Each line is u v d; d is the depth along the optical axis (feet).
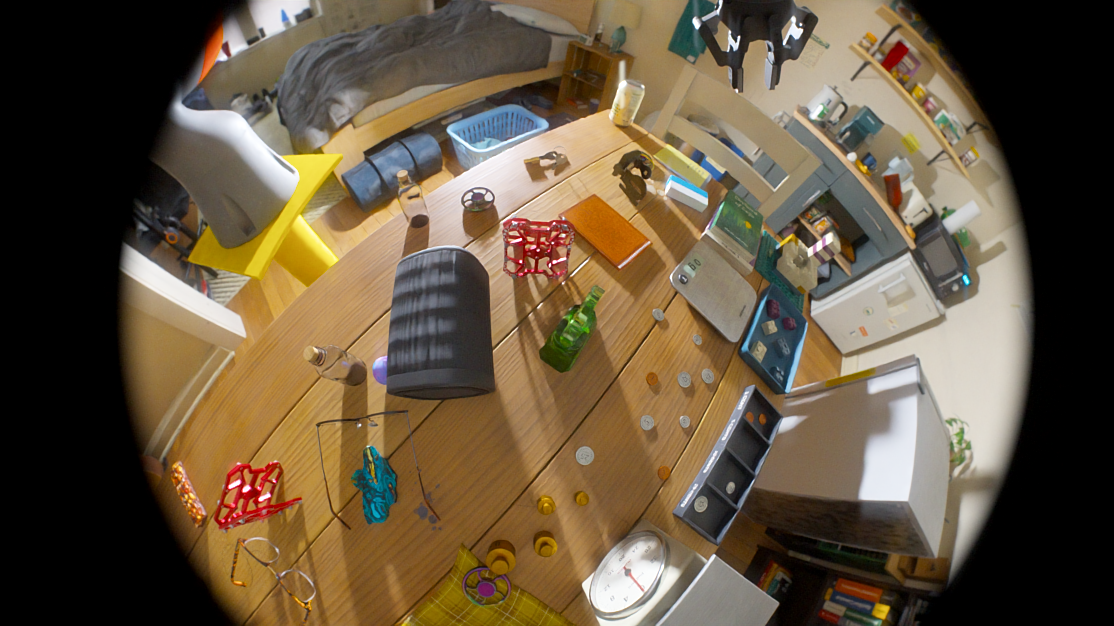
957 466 1.346
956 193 2.059
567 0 4.443
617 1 3.655
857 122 2.675
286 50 4.076
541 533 0.859
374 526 0.738
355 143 3.309
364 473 0.798
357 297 1.070
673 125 1.989
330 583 0.566
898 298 3.216
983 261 1.881
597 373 1.186
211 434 0.596
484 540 0.827
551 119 5.879
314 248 1.667
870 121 2.341
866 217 3.139
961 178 1.830
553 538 0.839
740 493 1.051
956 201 2.129
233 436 0.649
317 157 1.330
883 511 1.052
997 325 1.396
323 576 0.569
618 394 1.169
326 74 2.524
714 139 1.895
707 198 1.755
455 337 0.766
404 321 0.766
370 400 0.929
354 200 3.655
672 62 4.691
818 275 4.797
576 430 1.076
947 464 1.090
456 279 0.836
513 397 1.073
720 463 1.116
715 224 1.556
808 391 2.638
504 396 1.067
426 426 0.951
